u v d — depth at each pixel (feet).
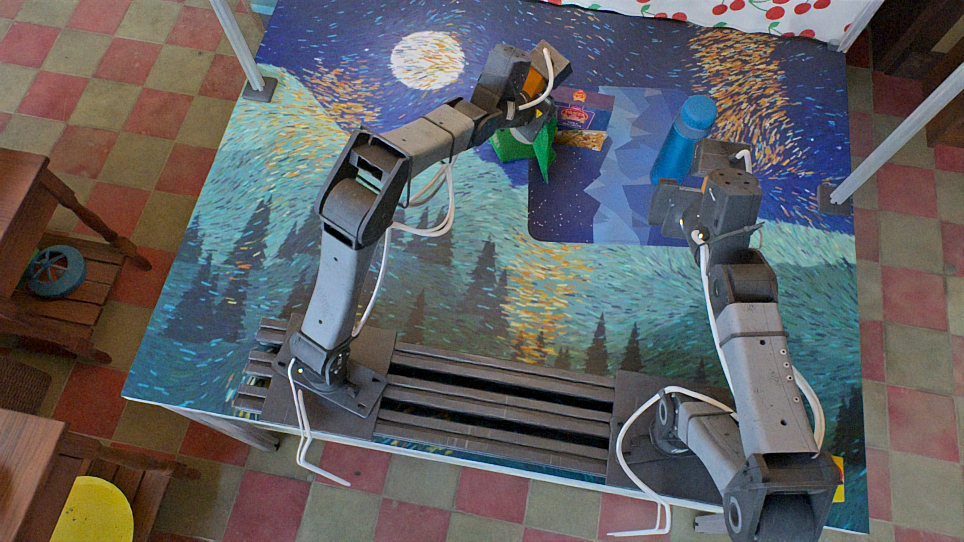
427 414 3.621
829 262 4.002
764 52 4.641
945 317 6.569
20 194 4.798
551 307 3.874
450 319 3.839
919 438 6.097
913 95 7.647
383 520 5.782
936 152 7.340
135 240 6.835
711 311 2.680
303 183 4.192
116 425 6.090
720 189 2.490
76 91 7.578
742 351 2.295
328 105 4.433
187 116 7.453
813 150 4.321
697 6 4.607
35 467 3.730
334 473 5.935
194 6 8.106
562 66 3.374
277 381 3.533
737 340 2.317
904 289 6.685
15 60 7.748
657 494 3.465
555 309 3.869
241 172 4.221
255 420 3.601
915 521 5.812
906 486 5.929
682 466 3.375
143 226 6.900
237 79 7.663
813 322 3.849
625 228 4.080
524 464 3.520
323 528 5.752
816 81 4.544
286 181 4.197
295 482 5.901
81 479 5.358
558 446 3.429
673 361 3.750
